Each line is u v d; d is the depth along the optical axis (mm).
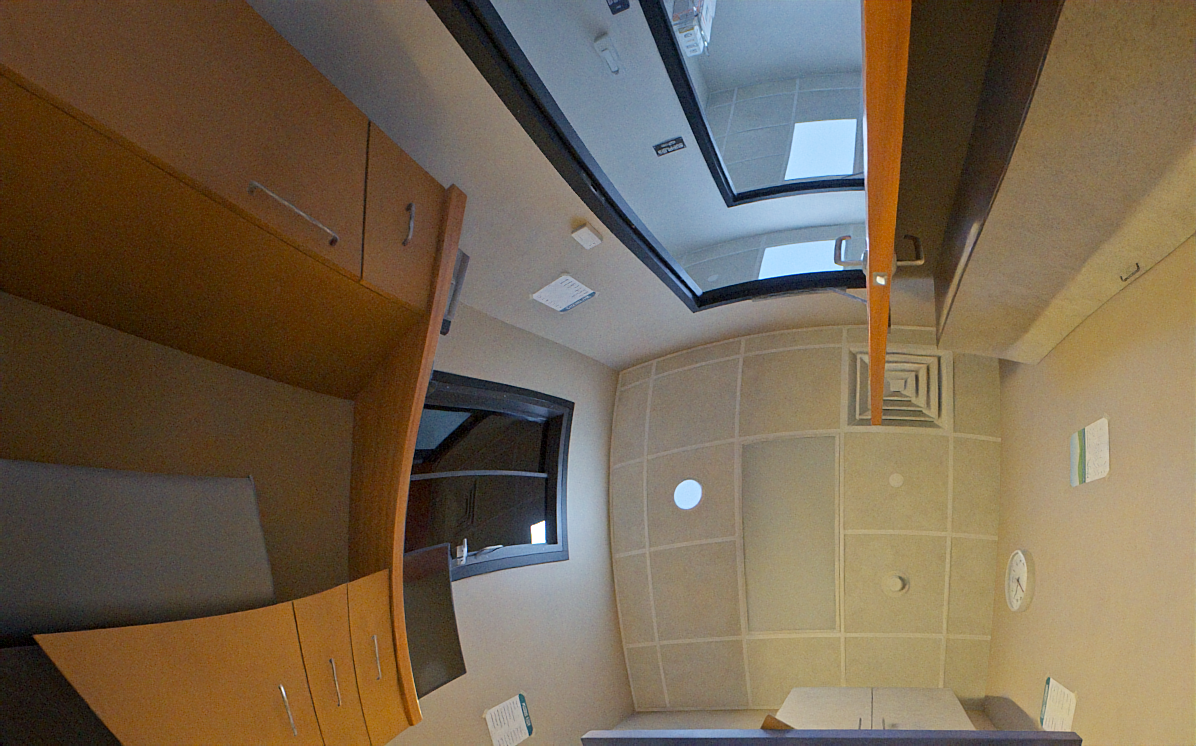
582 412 1277
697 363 1477
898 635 2301
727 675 2396
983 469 1863
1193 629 691
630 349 1171
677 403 1601
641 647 2290
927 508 1975
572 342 800
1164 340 407
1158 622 816
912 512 1986
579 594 1759
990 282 575
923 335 1462
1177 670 762
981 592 2189
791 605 2212
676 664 2352
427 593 631
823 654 2352
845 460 1846
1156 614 820
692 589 2146
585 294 449
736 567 2102
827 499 1944
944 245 582
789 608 2220
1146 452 703
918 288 1016
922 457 1840
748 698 2463
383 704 387
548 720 1608
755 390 1616
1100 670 1119
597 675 2022
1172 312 301
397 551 314
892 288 1027
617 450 1694
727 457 1802
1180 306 259
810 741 683
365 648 293
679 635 2269
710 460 1801
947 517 1997
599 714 2063
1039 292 570
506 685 1291
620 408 1551
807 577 2142
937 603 2221
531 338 522
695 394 1587
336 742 214
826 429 1754
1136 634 916
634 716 2398
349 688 252
